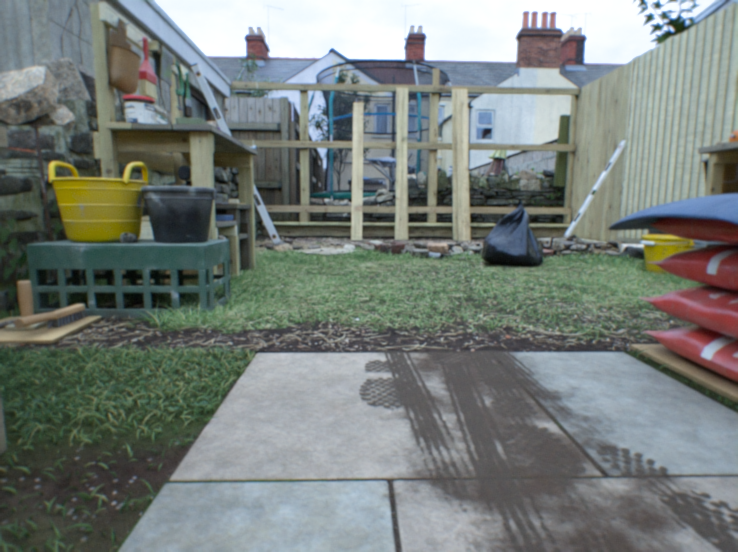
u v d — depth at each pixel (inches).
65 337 51.15
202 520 21.42
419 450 27.91
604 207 208.72
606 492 23.79
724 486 24.40
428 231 238.89
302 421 31.60
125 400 34.96
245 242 101.66
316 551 19.54
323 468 25.89
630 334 53.64
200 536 20.38
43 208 67.99
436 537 20.42
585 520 21.59
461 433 30.08
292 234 236.82
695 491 23.94
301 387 37.62
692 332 42.07
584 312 65.04
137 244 59.83
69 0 103.16
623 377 40.48
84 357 42.76
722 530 20.96
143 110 72.01
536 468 25.92
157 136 74.44
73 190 58.67
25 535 20.29
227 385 37.69
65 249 58.93
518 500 23.01
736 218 30.89
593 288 86.23
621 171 195.31
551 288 85.42
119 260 59.34
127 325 56.84
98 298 67.37
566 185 242.64
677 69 159.87
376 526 21.11
